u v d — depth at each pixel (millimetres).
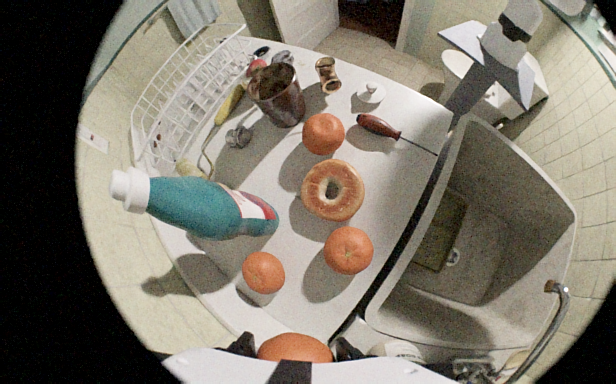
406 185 258
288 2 907
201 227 94
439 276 477
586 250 135
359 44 1609
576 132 319
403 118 296
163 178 73
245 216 150
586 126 257
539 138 587
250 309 165
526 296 254
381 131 264
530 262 330
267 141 278
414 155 274
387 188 256
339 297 201
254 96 226
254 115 295
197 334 65
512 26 248
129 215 95
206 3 483
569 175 326
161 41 393
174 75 627
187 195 88
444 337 177
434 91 1413
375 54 1554
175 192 77
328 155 271
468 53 357
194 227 88
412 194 254
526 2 161
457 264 489
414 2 1025
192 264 154
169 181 77
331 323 184
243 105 304
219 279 177
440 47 1294
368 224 239
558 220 291
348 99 307
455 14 925
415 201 250
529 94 329
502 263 458
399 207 247
